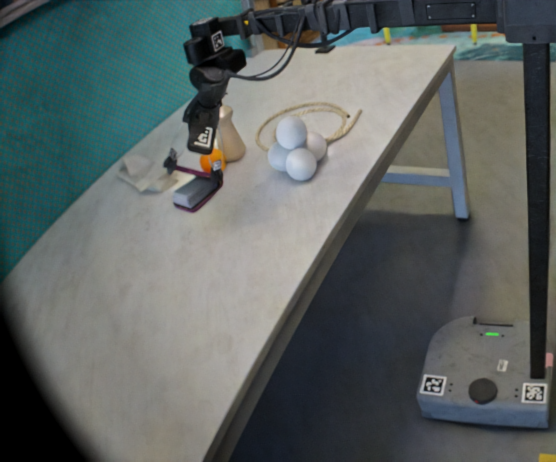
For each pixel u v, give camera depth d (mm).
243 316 631
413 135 2549
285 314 654
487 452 1063
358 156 1028
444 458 1047
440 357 1187
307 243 786
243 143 1050
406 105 1230
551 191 2072
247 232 809
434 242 1827
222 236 796
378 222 1940
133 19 1080
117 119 1050
